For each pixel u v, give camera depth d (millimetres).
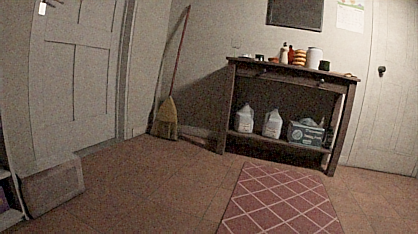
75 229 600
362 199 1048
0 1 466
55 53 946
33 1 625
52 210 651
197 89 1947
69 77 1094
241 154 1683
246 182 1196
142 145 1584
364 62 1426
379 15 1274
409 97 1320
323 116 1638
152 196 935
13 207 525
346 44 1449
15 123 697
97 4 1137
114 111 1585
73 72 1112
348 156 1623
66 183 729
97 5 1141
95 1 1111
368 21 1332
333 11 1420
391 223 775
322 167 1559
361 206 968
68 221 627
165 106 1808
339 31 1444
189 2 1791
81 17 1038
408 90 1312
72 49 1061
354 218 857
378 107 1445
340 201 1031
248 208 930
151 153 1455
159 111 1829
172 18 1877
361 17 1343
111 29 1344
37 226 537
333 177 1371
